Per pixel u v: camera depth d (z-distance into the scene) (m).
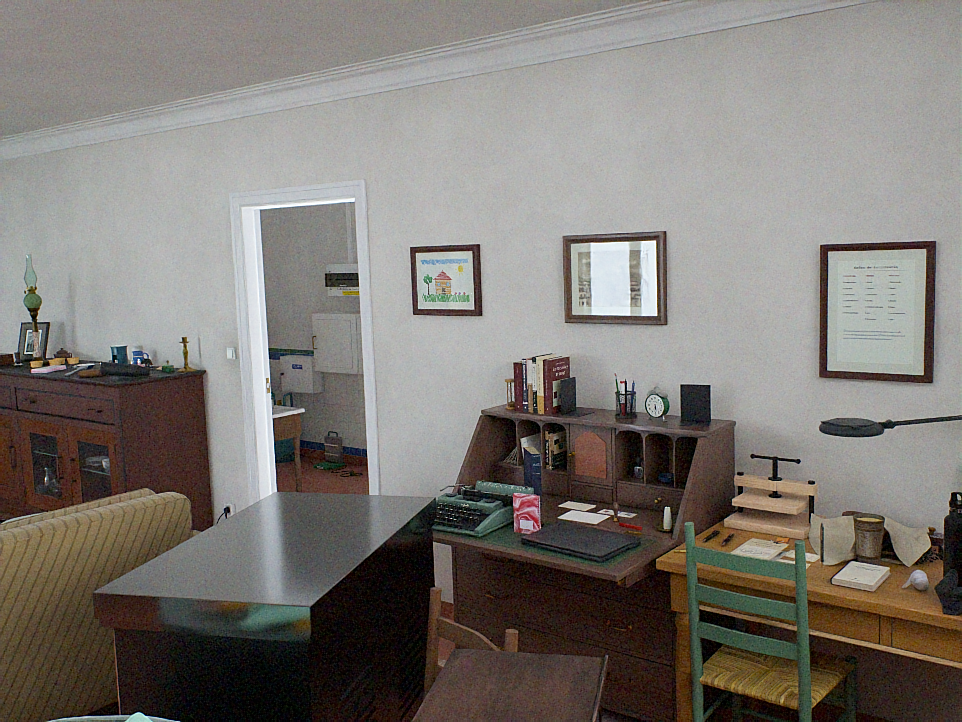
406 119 4.358
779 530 3.174
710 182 3.480
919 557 2.869
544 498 3.755
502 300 4.133
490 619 3.722
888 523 2.925
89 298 6.233
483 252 4.168
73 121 5.794
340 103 4.608
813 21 3.192
